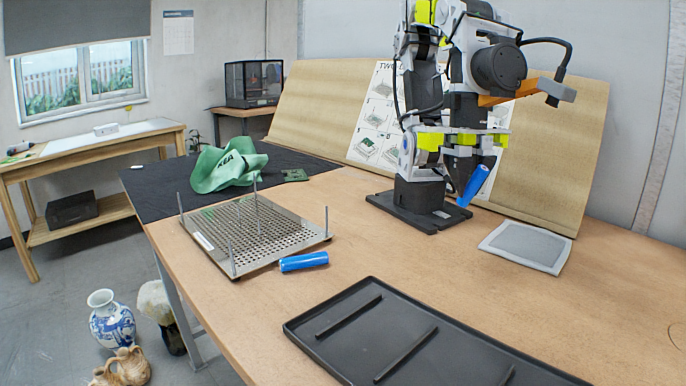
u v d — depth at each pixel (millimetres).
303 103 1080
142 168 854
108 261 1802
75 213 1793
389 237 526
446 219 568
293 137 1084
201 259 446
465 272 432
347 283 412
